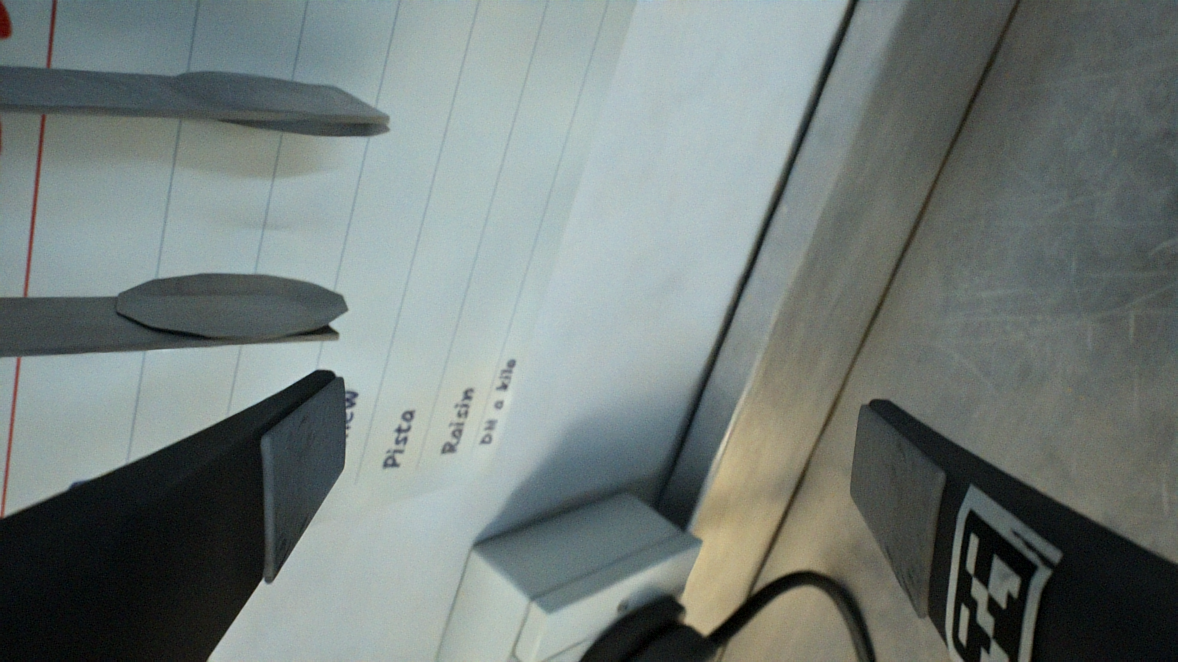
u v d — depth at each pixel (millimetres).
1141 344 355
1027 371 381
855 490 131
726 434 367
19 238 164
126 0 158
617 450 356
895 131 346
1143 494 359
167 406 201
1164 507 355
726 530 410
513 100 232
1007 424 388
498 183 242
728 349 362
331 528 259
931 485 102
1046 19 365
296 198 200
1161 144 345
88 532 72
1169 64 342
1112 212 357
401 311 238
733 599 459
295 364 221
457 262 244
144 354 191
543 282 274
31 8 149
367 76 199
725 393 365
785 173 350
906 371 412
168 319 154
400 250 228
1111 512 366
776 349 360
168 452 91
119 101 128
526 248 261
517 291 267
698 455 375
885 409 125
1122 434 361
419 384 255
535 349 289
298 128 145
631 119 271
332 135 149
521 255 261
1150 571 75
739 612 390
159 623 79
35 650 62
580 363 310
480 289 255
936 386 404
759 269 351
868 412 127
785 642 462
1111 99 354
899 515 112
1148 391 355
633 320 321
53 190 164
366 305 228
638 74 264
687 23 269
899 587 423
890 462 116
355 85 198
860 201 352
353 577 276
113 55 161
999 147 380
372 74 199
